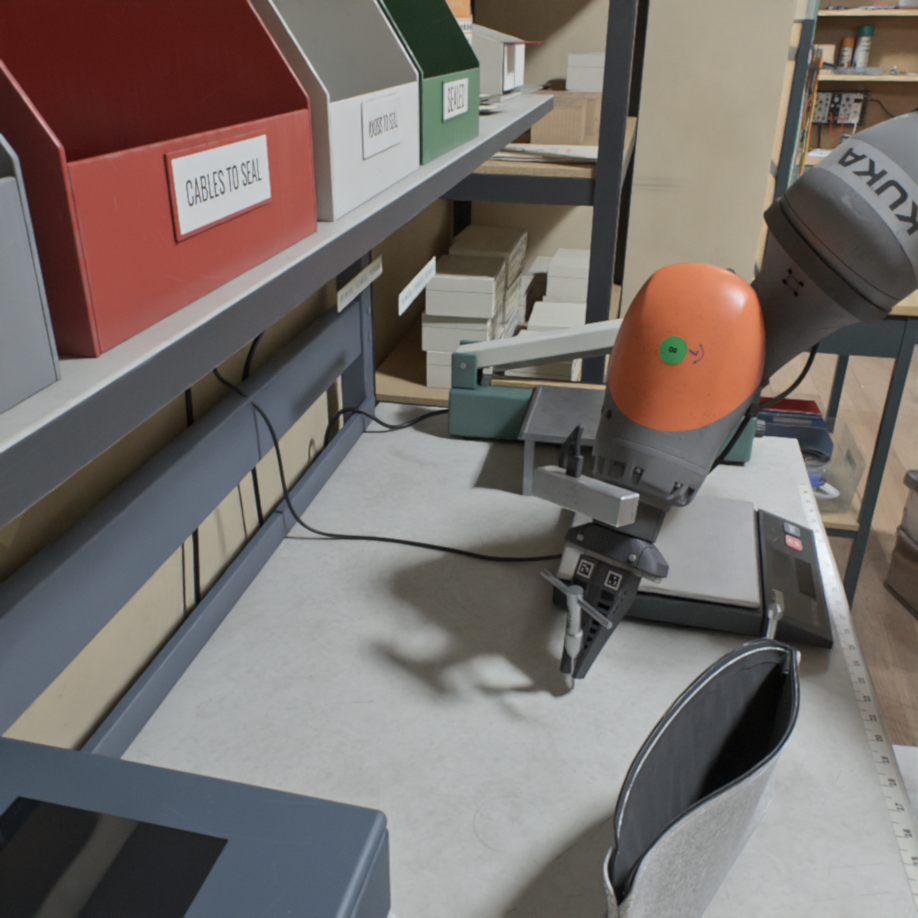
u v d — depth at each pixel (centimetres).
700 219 203.9
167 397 26.4
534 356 126.2
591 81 176.7
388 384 151.2
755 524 103.4
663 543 97.4
